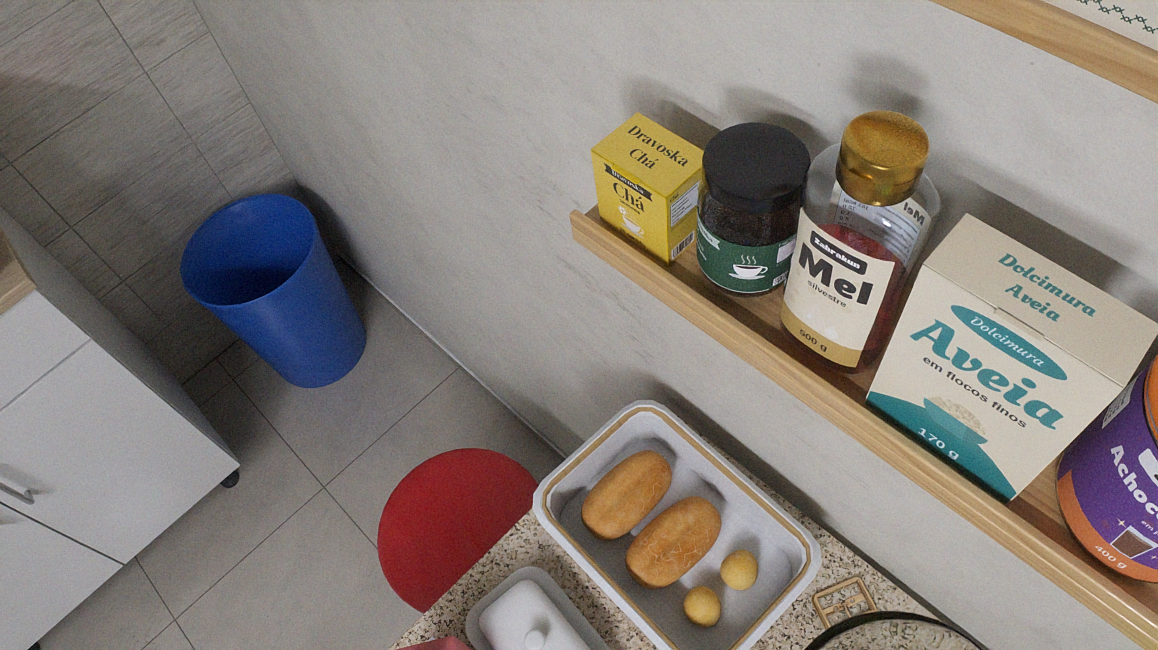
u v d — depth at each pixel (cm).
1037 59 36.0
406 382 198.7
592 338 111.0
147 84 154.2
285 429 194.7
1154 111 33.2
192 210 178.9
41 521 140.6
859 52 43.8
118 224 166.5
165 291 185.5
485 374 183.6
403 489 133.5
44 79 138.4
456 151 100.8
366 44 98.6
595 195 80.5
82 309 141.7
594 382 124.4
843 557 89.9
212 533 180.8
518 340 141.1
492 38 73.9
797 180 45.1
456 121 94.1
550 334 124.4
